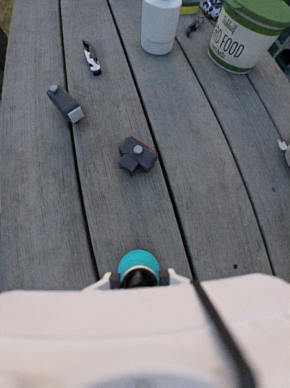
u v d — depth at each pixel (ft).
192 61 1.010
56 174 0.752
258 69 1.066
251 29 0.722
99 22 1.047
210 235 0.745
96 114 0.845
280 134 0.941
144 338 0.185
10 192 0.713
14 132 0.785
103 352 0.164
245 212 0.786
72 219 0.712
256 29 0.713
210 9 1.111
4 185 0.718
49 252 0.670
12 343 0.168
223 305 0.229
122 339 0.185
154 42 0.900
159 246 0.717
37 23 1.008
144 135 0.837
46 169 0.754
